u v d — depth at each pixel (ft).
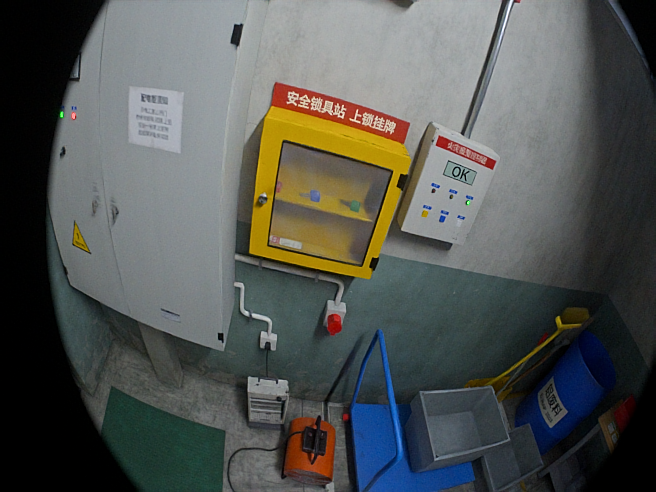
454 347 5.481
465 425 5.421
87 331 3.421
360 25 2.681
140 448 3.257
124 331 4.456
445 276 4.464
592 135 3.524
